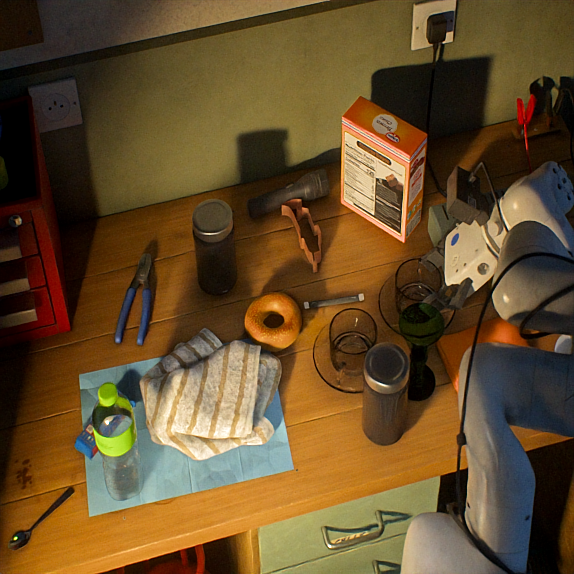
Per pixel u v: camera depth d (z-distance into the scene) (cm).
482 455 131.4
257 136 206.3
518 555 132.8
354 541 177.3
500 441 130.6
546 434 178.1
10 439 179.5
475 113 217.3
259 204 205.2
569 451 240.7
